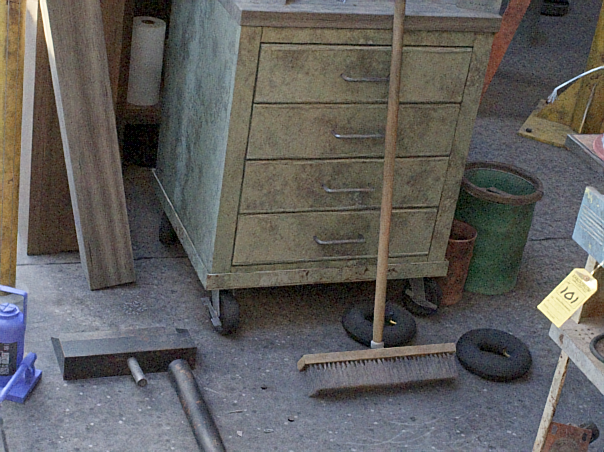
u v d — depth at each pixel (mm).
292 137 3245
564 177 4887
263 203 3315
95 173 3418
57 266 3698
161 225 3847
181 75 3574
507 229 3823
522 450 3199
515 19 5188
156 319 3512
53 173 3628
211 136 3314
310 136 3263
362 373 3328
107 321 3466
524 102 5613
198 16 3388
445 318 3754
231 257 3370
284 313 3644
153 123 4117
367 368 3300
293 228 3389
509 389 3450
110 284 3612
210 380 3280
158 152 3861
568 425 2865
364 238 3456
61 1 3145
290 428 3140
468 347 3498
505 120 5368
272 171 3275
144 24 3999
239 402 3209
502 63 6079
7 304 3040
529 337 3724
